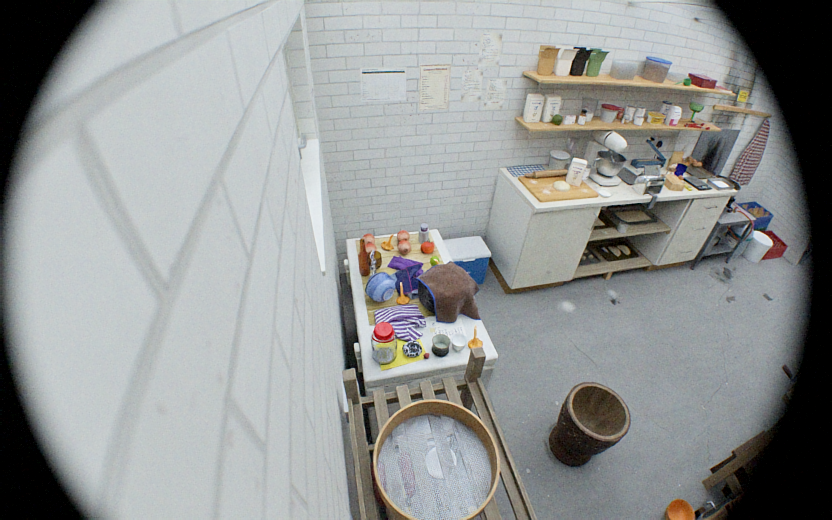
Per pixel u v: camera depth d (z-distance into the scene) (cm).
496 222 296.0
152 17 13.1
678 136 291.6
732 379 230.7
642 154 297.2
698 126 258.1
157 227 13.1
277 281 35.8
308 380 47.5
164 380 12.1
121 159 10.9
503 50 220.5
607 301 292.4
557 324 273.5
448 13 200.4
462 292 157.7
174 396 12.6
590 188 251.2
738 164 322.3
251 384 22.6
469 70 225.2
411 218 292.7
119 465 8.7
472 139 258.0
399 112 234.6
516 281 280.2
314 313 66.1
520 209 253.6
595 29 220.3
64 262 7.9
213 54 21.7
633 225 288.0
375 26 197.9
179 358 13.6
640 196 248.9
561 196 241.1
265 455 22.9
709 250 315.0
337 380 103.7
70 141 8.3
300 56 146.2
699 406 216.7
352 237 292.9
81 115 8.8
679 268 325.9
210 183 19.7
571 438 174.2
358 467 83.2
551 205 235.6
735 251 323.0
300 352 44.2
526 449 201.1
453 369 149.4
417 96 230.0
